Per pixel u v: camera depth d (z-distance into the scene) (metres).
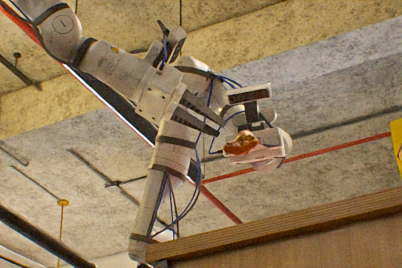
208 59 4.808
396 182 6.556
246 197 6.731
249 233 1.355
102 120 5.138
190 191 6.635
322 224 1.311
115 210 6.895
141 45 5.079
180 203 6.804
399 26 4.412
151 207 2.036
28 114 5.295
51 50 1.577
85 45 1.584
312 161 6.266
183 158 2.064
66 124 5.170
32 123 5.240
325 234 1.316
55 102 5.230
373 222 1.287
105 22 4.893
